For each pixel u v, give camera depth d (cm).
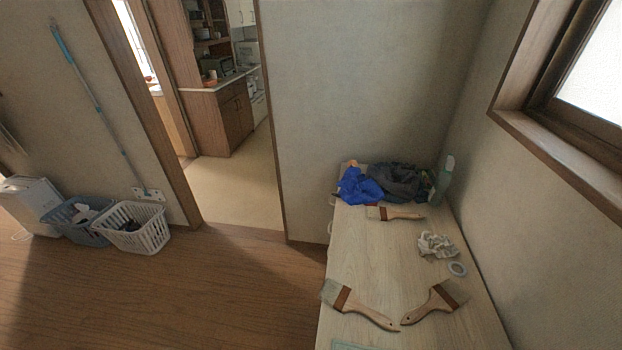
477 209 79.9
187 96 255.2
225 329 134.5
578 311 43.5
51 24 114.9
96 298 150.6
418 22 89.1
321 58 102.3
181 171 173.3
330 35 96.7
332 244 84.1
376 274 74.2
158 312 142.8
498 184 69.9
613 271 38.5
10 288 157.2
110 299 149.9
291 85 111.4
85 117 145.4
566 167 47.3
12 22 117.9
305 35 98.3
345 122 117.3
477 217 79.5
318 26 95.6
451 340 59.1
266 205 220.5
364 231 88.8
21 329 136.4
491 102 75.0
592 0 55.5
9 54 129.0
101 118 143.6
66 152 167.3
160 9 209.8
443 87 100.4
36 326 137.6
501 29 75.0
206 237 190.1
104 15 112.6
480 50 86.9
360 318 63.7
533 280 54.3
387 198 100.4
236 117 296.9
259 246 181.9
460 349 57.5
